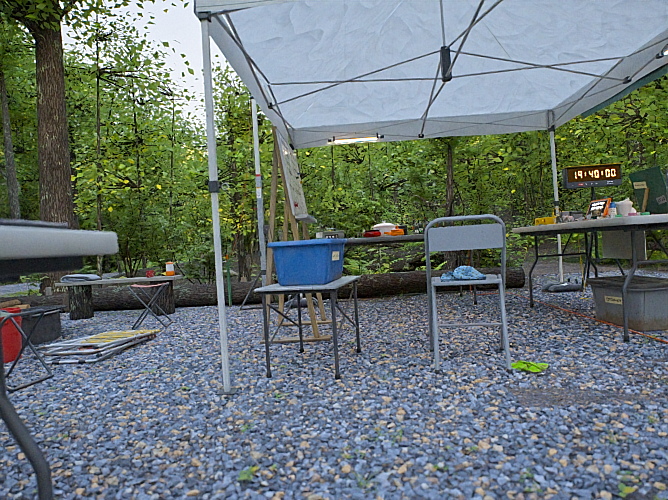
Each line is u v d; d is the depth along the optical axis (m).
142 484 1.295
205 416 1.835
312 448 1.482
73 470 1.406
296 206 3.275
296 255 2.328
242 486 1.265
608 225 2.547
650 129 6.839
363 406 1.834
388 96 4.703
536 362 2.281
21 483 1.325
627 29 3.190
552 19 3.440
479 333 3.078
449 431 1.549
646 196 2.986
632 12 3.003
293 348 2.974
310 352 2.820
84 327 4.476
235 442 1.554
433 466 1.285
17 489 1.279
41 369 2.785
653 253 7.628
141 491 1.253
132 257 33.645
